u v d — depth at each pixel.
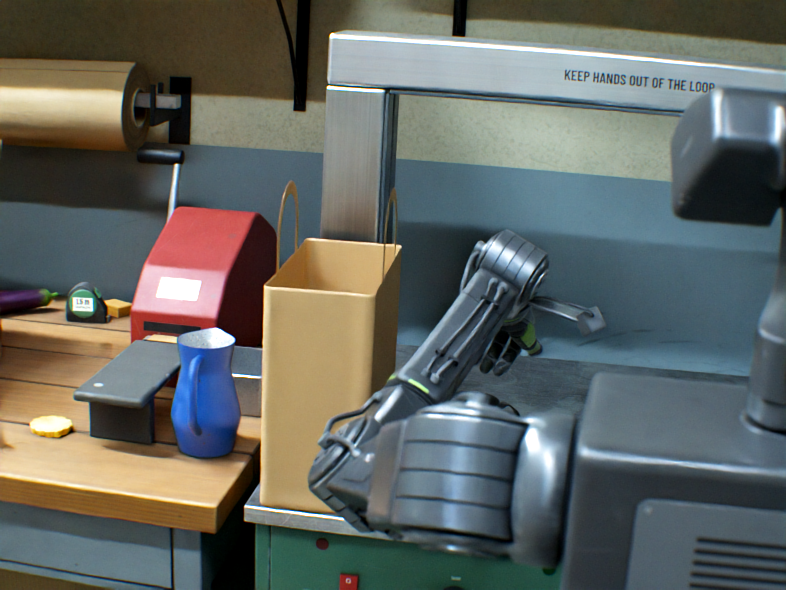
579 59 1.574
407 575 1.483
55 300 2.276
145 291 1.855
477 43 1.591
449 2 2.070
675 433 0.780
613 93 1.578
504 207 2.144
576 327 2.177
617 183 2.102
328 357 1.421
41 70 2.036
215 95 2.173
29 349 1.997
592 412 0.814
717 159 0.757
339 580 1.500
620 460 0.746
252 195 2.209
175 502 1.481
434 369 1.240
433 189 2.155
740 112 0.753
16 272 2.321
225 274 1.862
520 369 2.033
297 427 1.447
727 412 0.822
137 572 1.554
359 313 1.402
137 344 1.794
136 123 2.088
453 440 0.845
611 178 2.102
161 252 1.907
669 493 0.743
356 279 1.660
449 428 0.848
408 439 0.875
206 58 2.159
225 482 1.540
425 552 1.472
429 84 1.612
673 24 2.020
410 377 1.230
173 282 1.856
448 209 2.160
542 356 2.199
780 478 0.727
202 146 2.200
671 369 2.168
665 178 2.087
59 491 1.503
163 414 1.751
